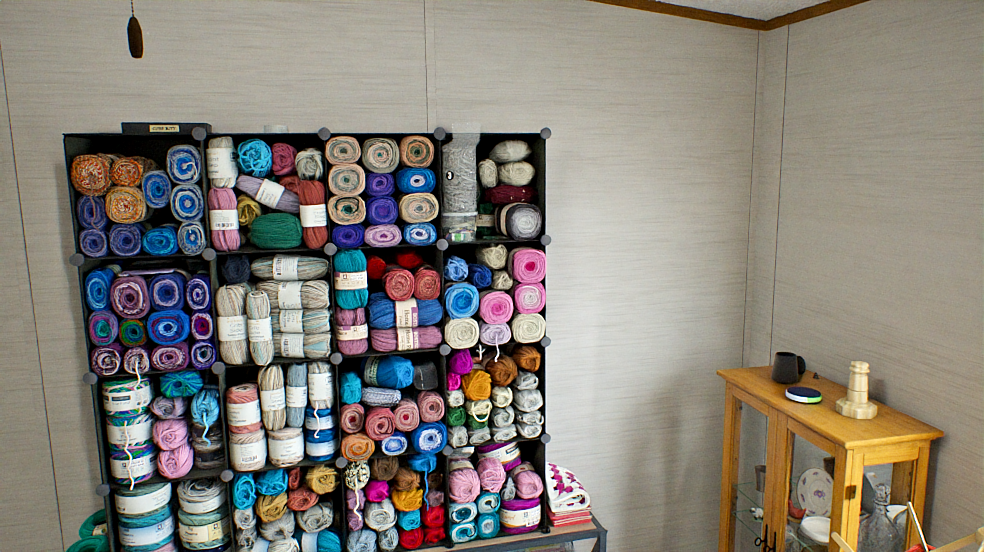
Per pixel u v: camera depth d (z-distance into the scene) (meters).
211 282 1.742
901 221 1.899
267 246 1.772
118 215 1.662
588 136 2.324
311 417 1.879
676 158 2.419
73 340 2.022
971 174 1.686
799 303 2.329
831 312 2.182
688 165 2.435
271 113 2.061
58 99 1.916
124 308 1.700
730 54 2.409
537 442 2.127
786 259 2.383
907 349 1.901
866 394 1.850
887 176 1.938
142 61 1.954
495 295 1.928
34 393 2.014
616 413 2.519
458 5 2.149
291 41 2.044
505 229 1.935
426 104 2.172
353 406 1.899
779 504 2.005
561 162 2.315
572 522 2.127
